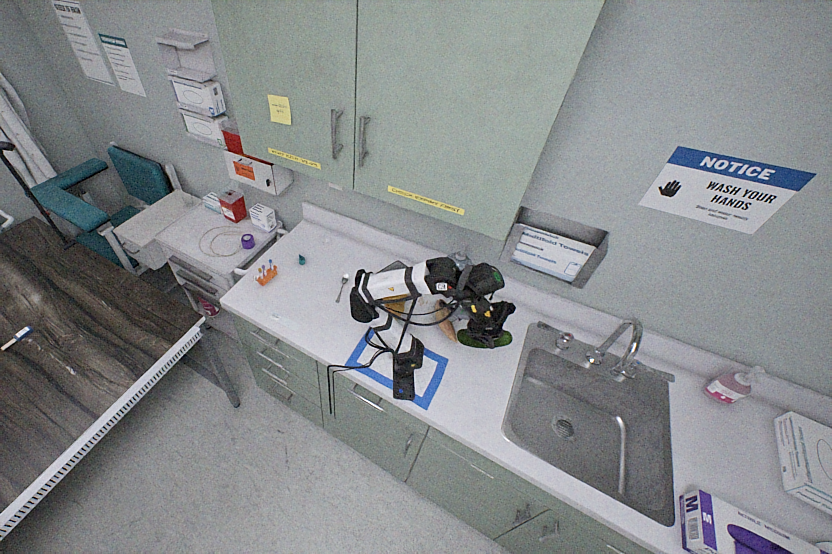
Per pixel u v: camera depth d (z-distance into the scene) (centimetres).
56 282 161.7
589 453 117.6
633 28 80.0
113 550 159.7
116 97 209.0
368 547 159.0
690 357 116.5
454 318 95.9
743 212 89.2
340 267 156.2
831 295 89.9
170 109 188.4
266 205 194.9
